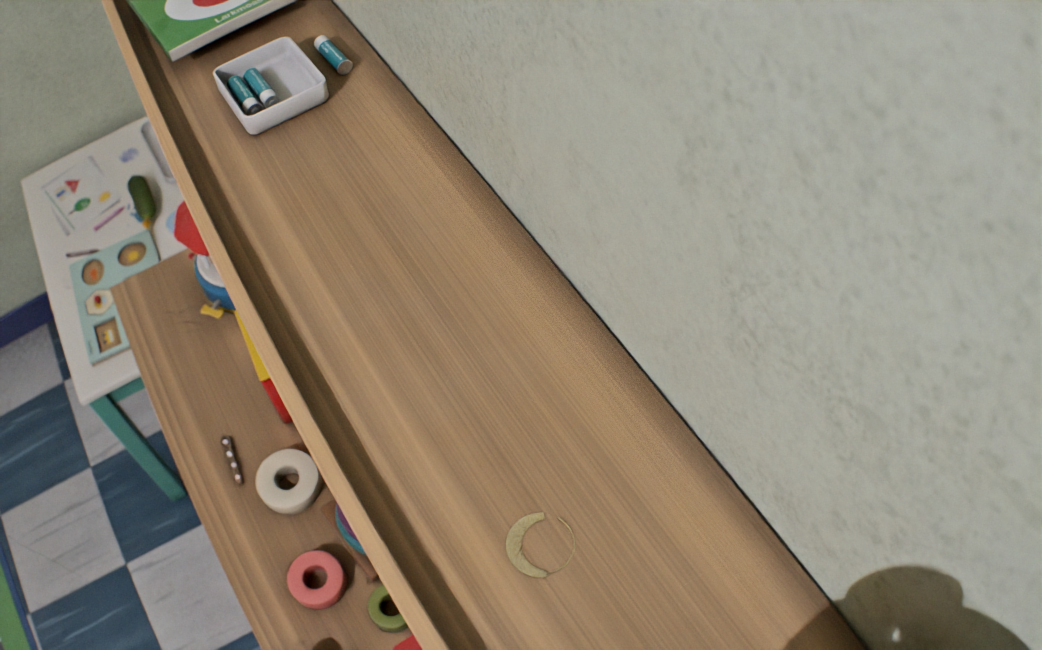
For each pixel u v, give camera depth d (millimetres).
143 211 1768
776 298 384
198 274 1290
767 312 396
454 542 489
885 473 367
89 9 1728
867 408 358
